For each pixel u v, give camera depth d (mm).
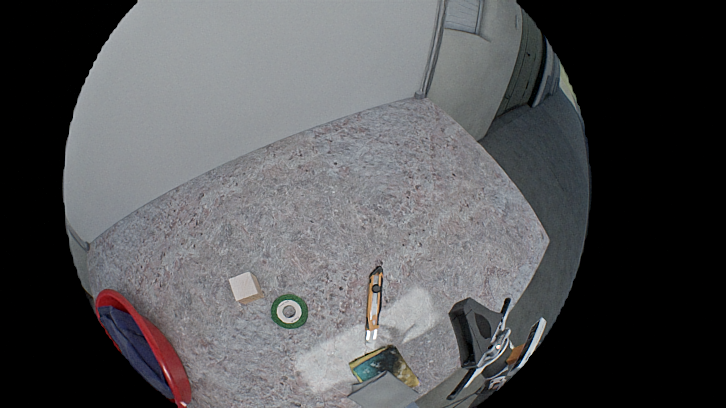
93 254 432
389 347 359
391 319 414
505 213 545
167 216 551
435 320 401
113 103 304
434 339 375
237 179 624
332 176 626
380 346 380
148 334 246
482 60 945
